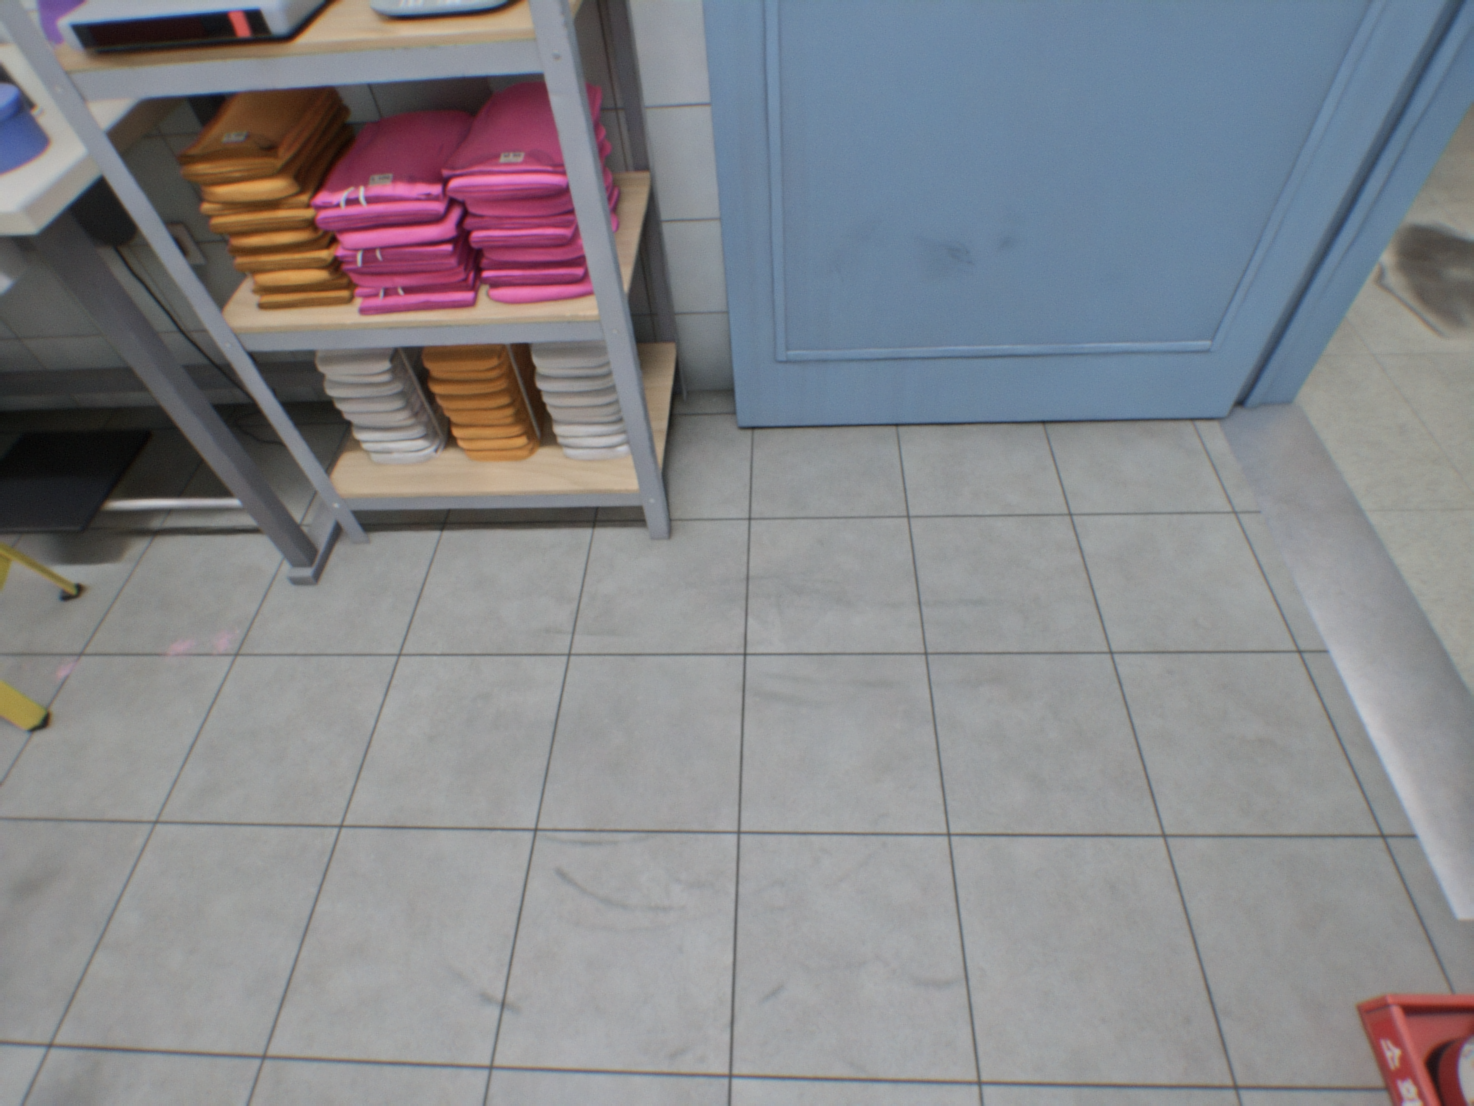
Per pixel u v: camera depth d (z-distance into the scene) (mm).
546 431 1515
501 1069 990
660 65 1263
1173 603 1359
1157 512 1485
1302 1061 944
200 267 1572
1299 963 1009
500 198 1024
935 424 1666
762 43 1112
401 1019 1031
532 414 1452
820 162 1239
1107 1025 981
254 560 1542
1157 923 1050
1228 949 1025
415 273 1122
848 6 1072
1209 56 1102
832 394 1602
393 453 1470
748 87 1158
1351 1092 922
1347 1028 962
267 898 1138
